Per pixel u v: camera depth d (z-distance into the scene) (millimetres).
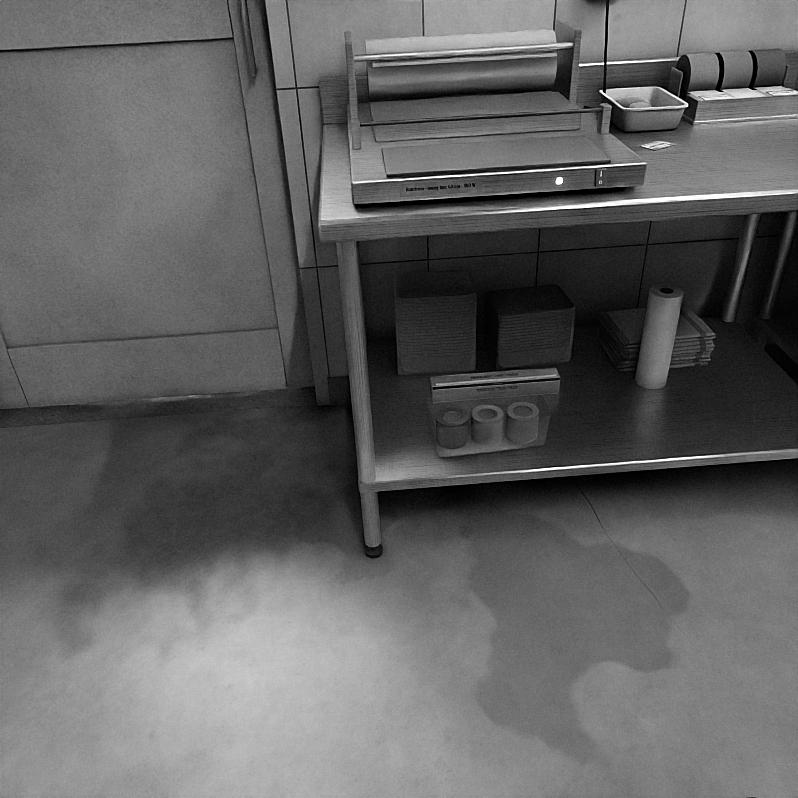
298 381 2266
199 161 1886
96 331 2134
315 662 1461
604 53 1648
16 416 2233
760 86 1648
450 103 1496
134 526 1808
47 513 1861
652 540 1697
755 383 1811
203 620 1560
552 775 1255
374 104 1517
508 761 1278
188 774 1283
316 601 1589
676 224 1967
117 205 1934
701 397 1771
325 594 1604
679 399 1768
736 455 1591
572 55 1523
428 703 1377
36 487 1948
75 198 1916
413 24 1651
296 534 1761
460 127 1400
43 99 1778
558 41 1616
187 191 1926
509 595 1581
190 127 1838
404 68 1529
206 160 1886
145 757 1312
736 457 1594
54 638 1537
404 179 1218
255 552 1718
